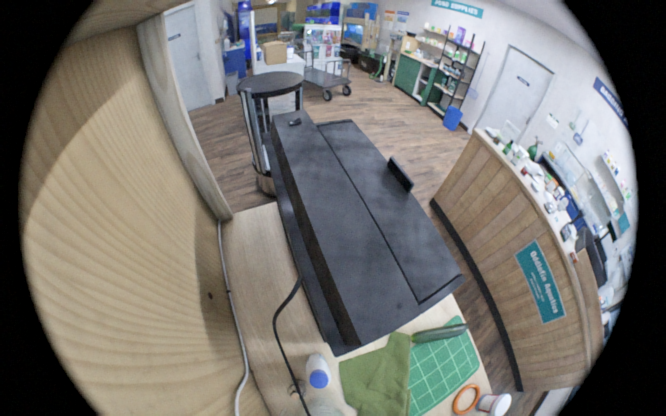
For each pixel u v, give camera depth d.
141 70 0.151
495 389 0.626
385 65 3.737
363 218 0.221
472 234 1.296
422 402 0.265
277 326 0.395
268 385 0.299
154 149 0.223
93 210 0.083
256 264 0.484
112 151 0.116
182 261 0.258
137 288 0.125
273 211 0.585
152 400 0.052
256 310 0.412
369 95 3.204
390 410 0.252
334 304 0.184
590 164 0.661
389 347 0.369
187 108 2.684
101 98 0.079
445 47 2.359
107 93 0.088
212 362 0.203
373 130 2.436
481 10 1.239
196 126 2.400
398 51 3.324
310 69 3.210
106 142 0.103
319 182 0.249
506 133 0.935
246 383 0.261
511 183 0.867
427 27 2.418
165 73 0.189
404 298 0.169
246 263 0.482
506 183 0.907
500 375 0.702
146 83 0.175
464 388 0.262
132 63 0.121
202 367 0.170
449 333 0.351
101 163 0.097
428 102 3.226
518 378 0.569
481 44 1.711
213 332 0.261
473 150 1.115
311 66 3.198
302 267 0.225
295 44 3.638
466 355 0.331
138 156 0.176
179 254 0.255
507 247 0.960
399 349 0.357
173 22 1.308
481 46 1.736
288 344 0.371
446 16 1.945
